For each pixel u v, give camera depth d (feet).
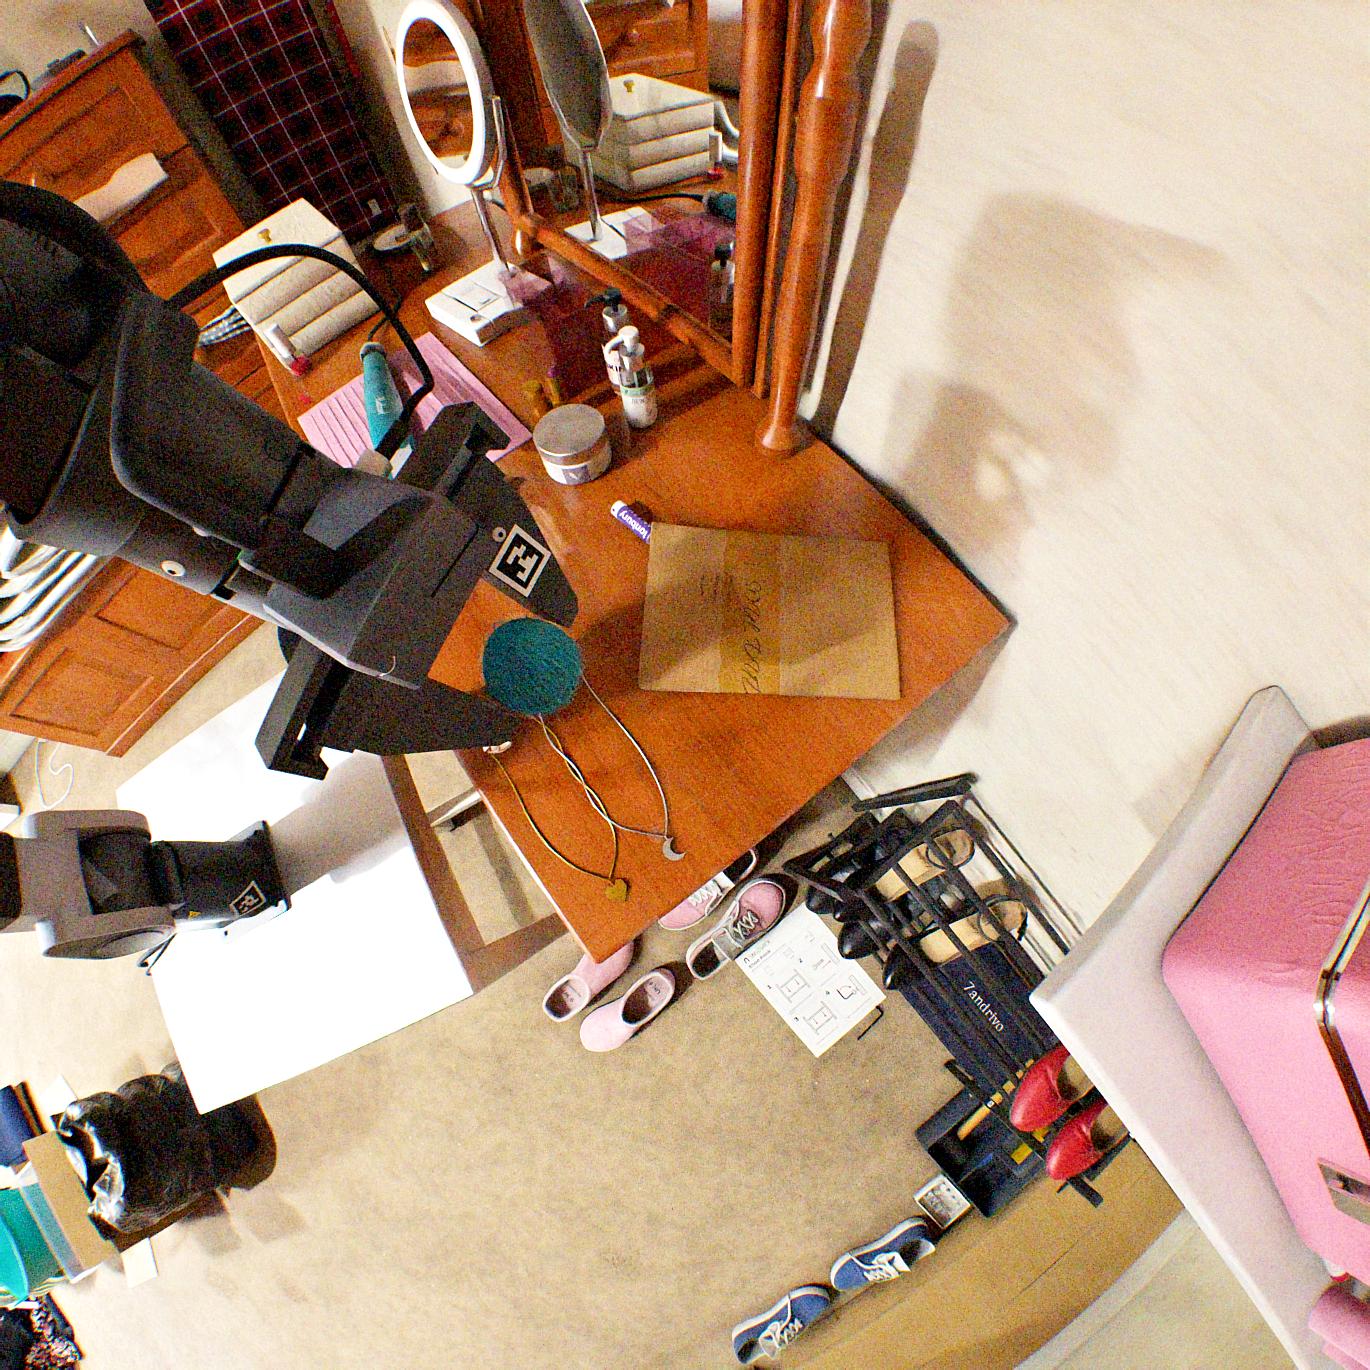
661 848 1.115
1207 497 0.690
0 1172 2.221
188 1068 0.977
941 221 0.742
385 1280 2.541
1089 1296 2.236
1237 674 0.818
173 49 1.041
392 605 0.295
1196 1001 0.529
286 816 1.183
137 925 0.692
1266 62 0.207
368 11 1.292
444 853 3.145
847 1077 3.074
